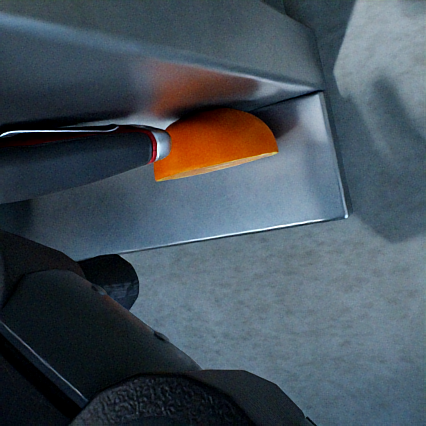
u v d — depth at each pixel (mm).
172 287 388
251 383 52
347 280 319
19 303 52
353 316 321
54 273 57
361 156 302
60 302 53
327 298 328
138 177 364
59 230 413
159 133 224
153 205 362
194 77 176
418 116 283
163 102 213
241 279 357
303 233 329
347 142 305
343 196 295
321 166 297
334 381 335
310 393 345
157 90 184
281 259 340
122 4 125
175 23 147
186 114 267
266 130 259
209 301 374
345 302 322
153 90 182
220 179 332
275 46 227
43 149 182
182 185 347
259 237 345
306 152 300
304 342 341
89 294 56
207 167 260
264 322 354
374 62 289
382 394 320
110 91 167
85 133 204
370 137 298
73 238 407
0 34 94
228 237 339
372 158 299
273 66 220
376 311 313
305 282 334
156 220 363
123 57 130
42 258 62
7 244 56
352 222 312
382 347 315
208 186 337
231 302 364
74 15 108
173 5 148
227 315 368
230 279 362
